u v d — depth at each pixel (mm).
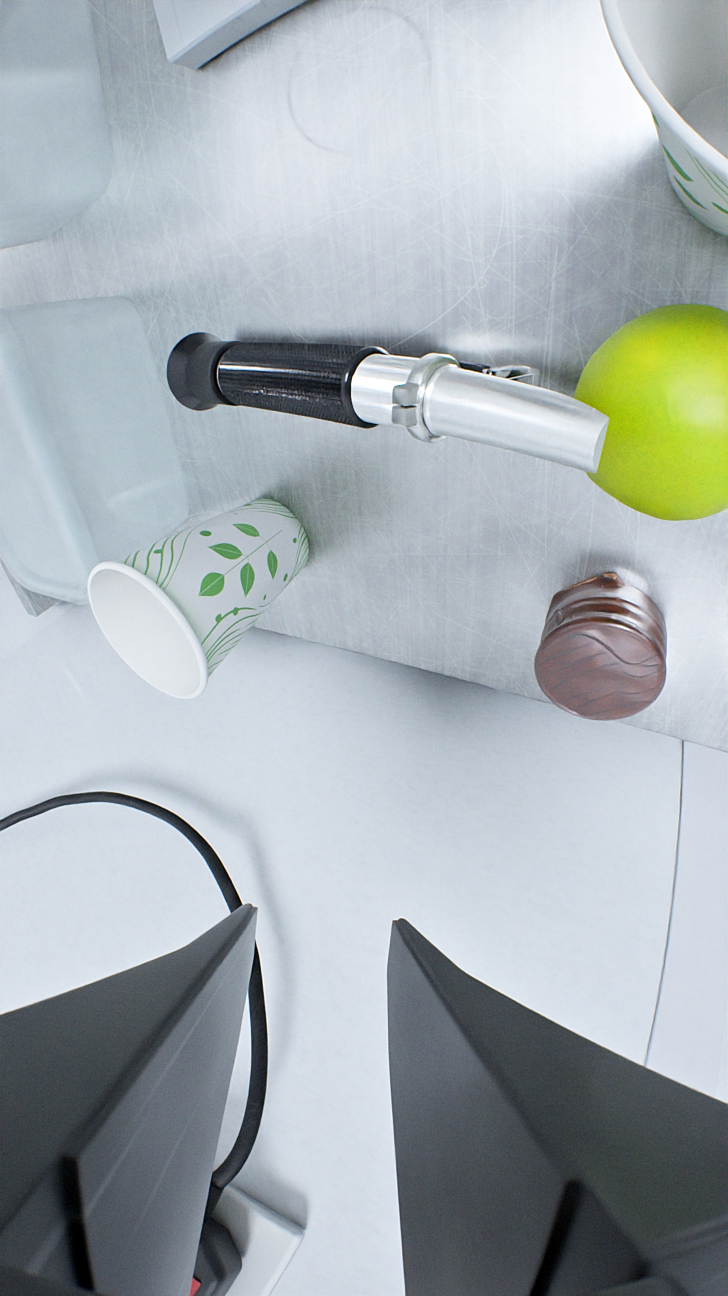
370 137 121
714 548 173
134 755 304
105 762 301
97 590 215
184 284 191
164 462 280
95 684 366
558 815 251
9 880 233
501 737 296
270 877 236
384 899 224
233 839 254
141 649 247
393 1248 113
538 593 229
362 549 260
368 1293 101
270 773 287
